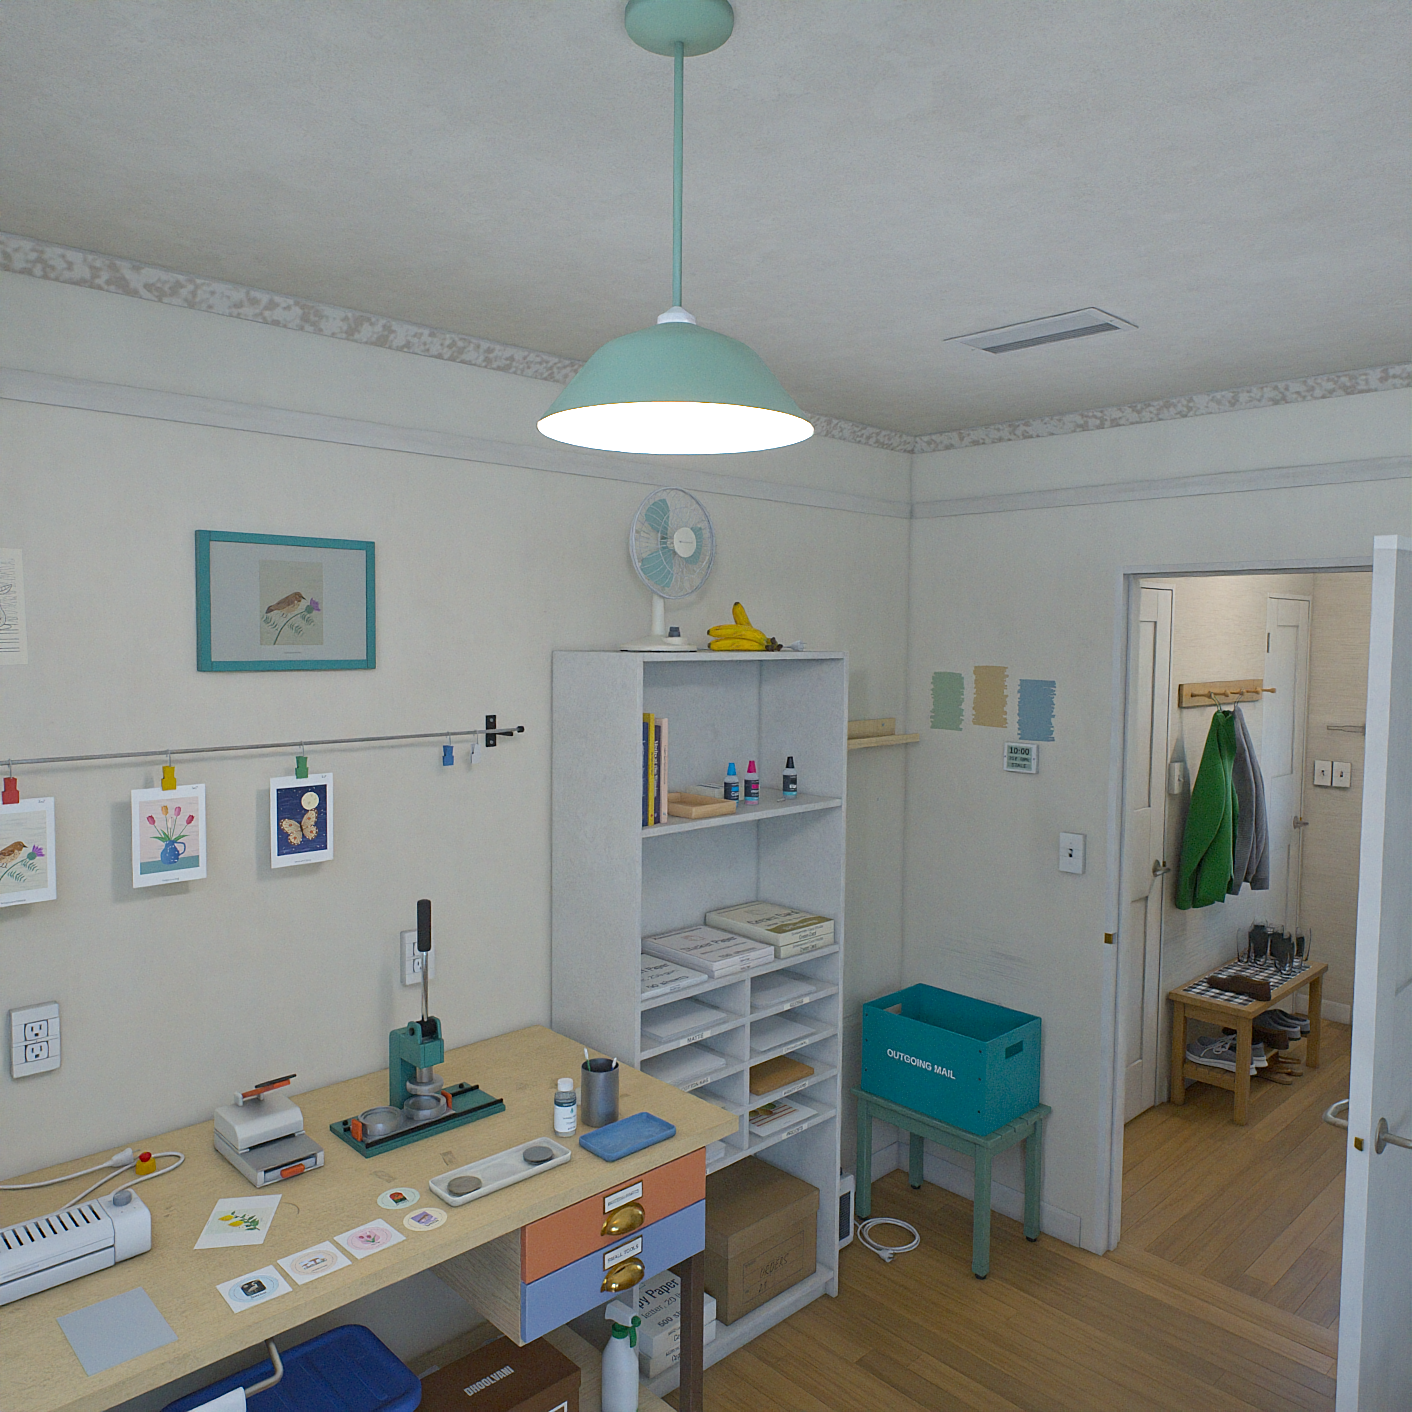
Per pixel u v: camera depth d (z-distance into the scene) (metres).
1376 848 1.880
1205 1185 3.669
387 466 2.345
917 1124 3.268
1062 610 3.268
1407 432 2.610
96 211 1.709
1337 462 2.720
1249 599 4.703
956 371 2.696
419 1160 1.986
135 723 2.023
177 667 2.069
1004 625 3.411
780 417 1.225
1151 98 1.320
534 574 2.620
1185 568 3.000
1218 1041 4.354
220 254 1.901
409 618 2.398
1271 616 4.901
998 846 3.452
